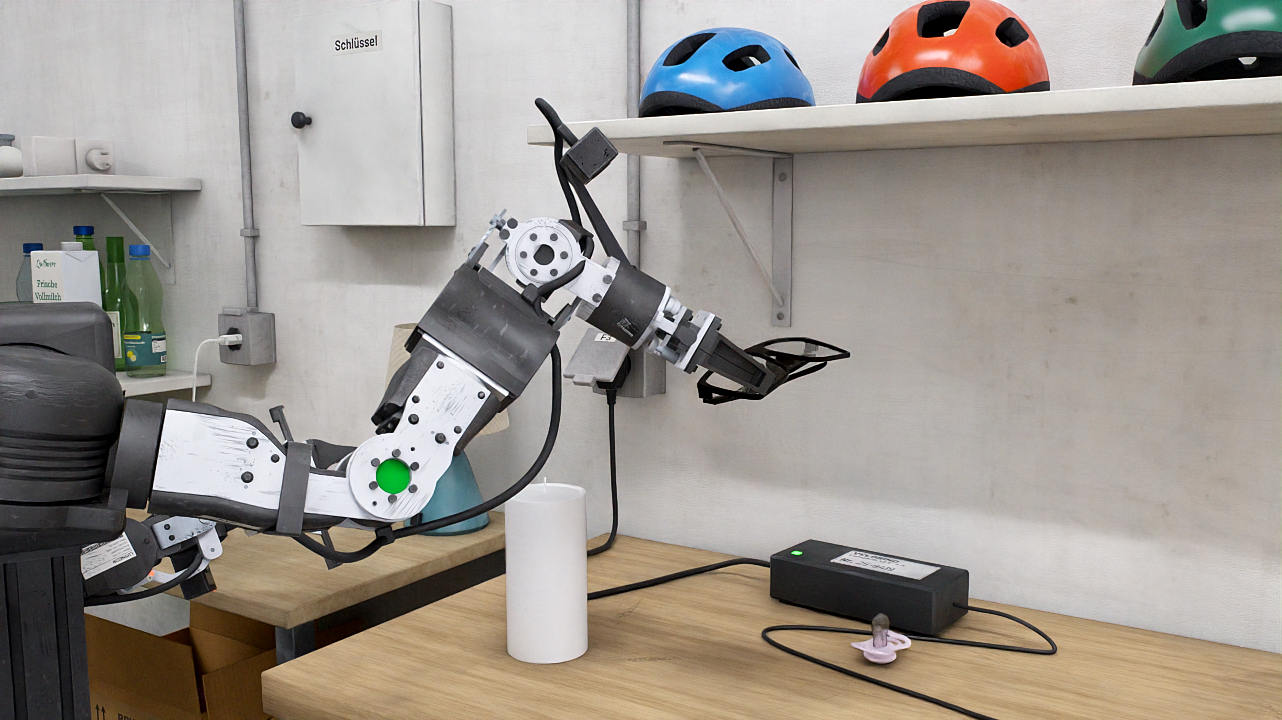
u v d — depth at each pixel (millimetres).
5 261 2225
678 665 1014
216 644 1763
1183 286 1062
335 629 1589
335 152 1568
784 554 1177
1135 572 1114
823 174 1251
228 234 1834
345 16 1528
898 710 919
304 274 1743
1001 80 920
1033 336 1144
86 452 661
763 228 1299
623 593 1213
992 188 1150
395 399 745
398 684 973
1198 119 863
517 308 811
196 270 1891
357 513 720
